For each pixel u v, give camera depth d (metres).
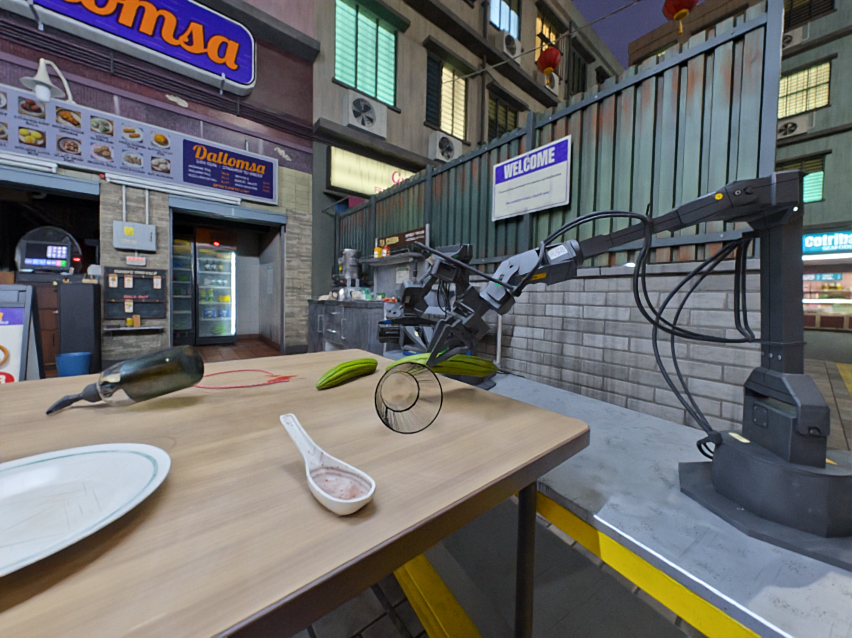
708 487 0.449
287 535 0.225
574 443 0.397
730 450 0.425
